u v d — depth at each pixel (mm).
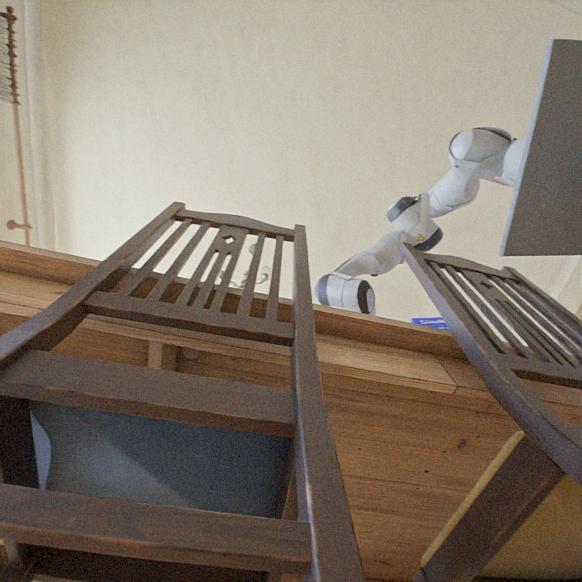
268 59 2393
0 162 2281
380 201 2809
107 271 560
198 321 501
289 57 2389
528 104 2516
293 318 571
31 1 2206
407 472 876
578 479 358
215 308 547
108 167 2681
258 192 2773
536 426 425
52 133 2574
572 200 536
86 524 203
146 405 344
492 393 513
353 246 2966
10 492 210
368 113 2540
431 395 770
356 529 975
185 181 2732
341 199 2801
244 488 487
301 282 661
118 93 2470
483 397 632
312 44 2358
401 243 994
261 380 748
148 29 2313
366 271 1069
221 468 469
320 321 688
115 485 483
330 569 201
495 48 2370
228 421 353
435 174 2723
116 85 2449
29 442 433
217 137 2601
